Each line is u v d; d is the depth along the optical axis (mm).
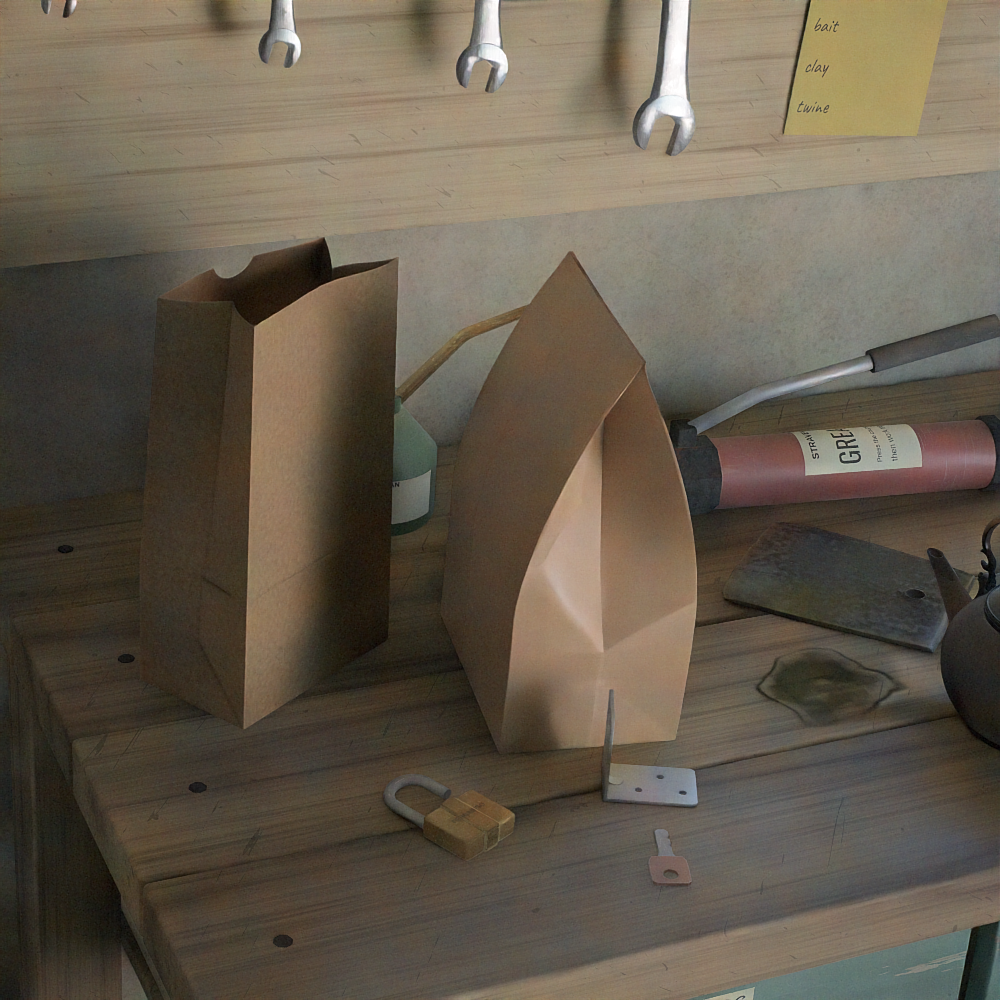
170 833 1400
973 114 1938
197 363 1434
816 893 1389
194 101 1647
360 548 1555
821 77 1854
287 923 1331
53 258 1657
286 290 1516
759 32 1815
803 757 1518
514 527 1467
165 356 1431
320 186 1718
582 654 1473
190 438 1457
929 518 1832
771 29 1818
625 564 1472
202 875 1365
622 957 1324
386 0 1672
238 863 1383
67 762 1502
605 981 1325
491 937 1331
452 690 1563
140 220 1671
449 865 1390
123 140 1638
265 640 1493
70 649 1577
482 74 1731
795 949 1379
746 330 1974
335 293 1459
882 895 1392
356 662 1586
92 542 1710
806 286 1979
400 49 1694
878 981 1467
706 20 1790
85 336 1720
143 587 1514
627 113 1798
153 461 1468
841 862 1418
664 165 1834
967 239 2028
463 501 1572
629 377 1393
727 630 1657
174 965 1308
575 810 1448
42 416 1736
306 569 1511
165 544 1493
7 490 1752
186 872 1370
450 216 1775
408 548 1734
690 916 1361
